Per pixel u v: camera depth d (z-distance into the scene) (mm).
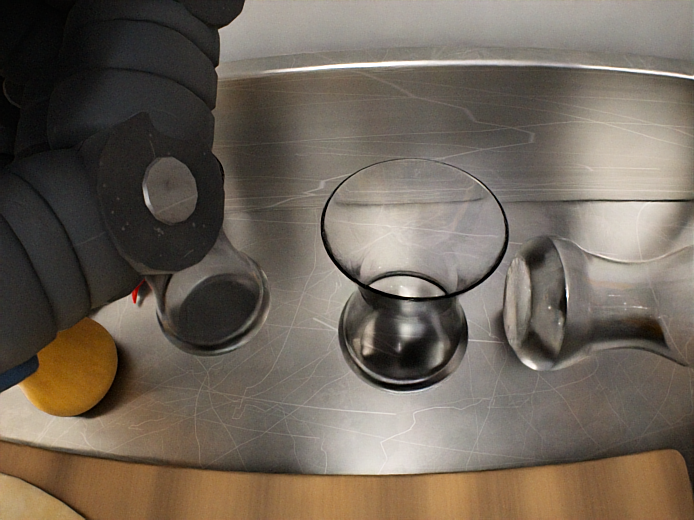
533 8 186
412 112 210
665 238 233
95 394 190
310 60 195
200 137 53
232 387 203
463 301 221
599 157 226
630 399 178
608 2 177
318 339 215
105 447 187
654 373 184
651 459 143
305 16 197
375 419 188
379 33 203
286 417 192
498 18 192
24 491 151
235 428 190
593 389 184
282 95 203
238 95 203
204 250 53
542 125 212
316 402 195
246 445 185
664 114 197
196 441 187
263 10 194
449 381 195
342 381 200
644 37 189
